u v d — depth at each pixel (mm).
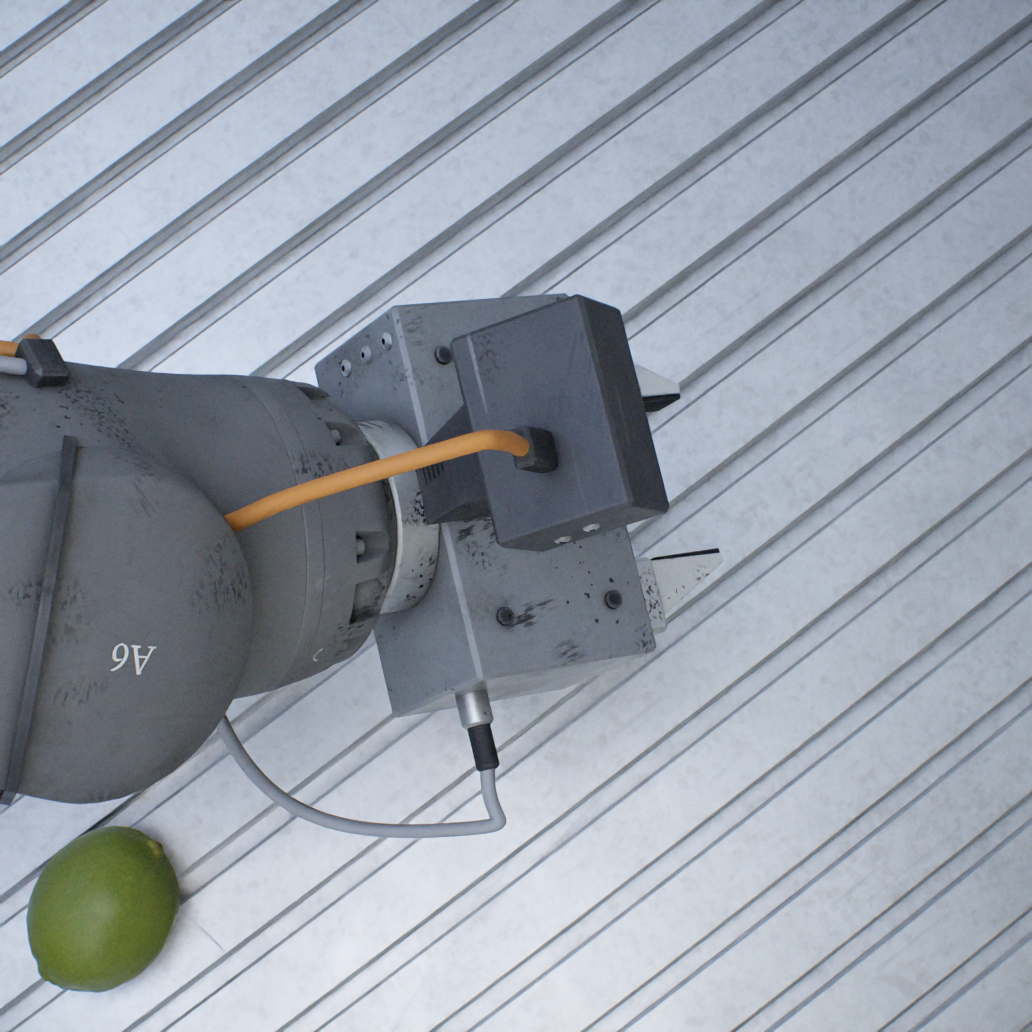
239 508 747
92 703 681
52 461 688
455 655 813
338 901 1021
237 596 714
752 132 1092
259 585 753
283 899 1021
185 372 1059
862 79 1084
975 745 1046
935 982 1017
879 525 1050
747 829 1027
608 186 1075
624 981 1016
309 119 1079
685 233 1071
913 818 1028
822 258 1070
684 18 1089
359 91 1084
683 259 1069
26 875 1021
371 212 1072
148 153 1089
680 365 1061
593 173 1076
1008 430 1057
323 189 1074
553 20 1088
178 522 693
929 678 1039
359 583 785
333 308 1064
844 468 1054
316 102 1080
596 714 1035
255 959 1028
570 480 740
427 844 1025
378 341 833
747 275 1068
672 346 1062
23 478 678
